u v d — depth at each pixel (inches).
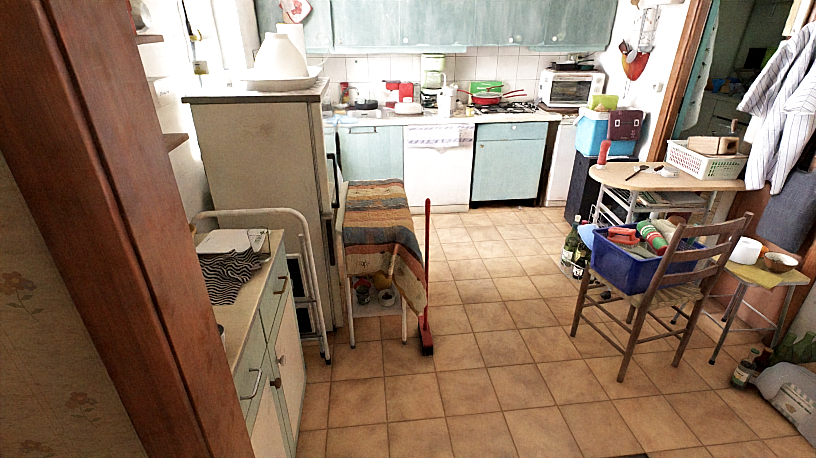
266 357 47.77
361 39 125.24
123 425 20.87
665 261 63.38
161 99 54.94
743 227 64.38
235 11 99.59
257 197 72.08
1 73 12.67
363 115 141.36
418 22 124.88
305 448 65.27
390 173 136.09
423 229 134.34
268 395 47.40
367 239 71.10
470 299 100.34
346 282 77.38
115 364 18.34
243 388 39.08
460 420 69.85
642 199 90.13
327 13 119.94
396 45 127.13
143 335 17.85
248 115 65.55
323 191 72.99
